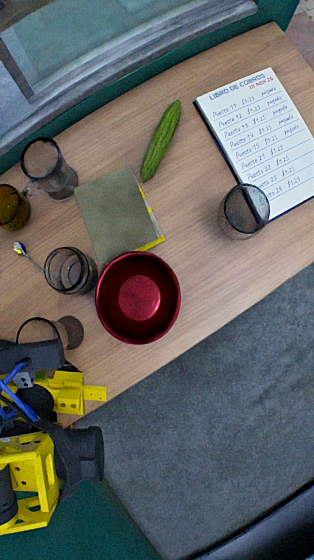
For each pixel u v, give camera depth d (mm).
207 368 1541
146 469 1526
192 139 693
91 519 1169
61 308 683
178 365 1542
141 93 697
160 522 1516
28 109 604
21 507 303
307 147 670
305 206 688
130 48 607
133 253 631
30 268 685
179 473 1525
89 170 692
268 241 686
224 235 686
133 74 657
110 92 672
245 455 1526
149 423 1533
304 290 1551
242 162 669
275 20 713
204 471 1524
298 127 671
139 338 635
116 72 621
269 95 674
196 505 1518
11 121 603
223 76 699
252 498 1518
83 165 692
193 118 695
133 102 697
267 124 672
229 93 674
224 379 1539
